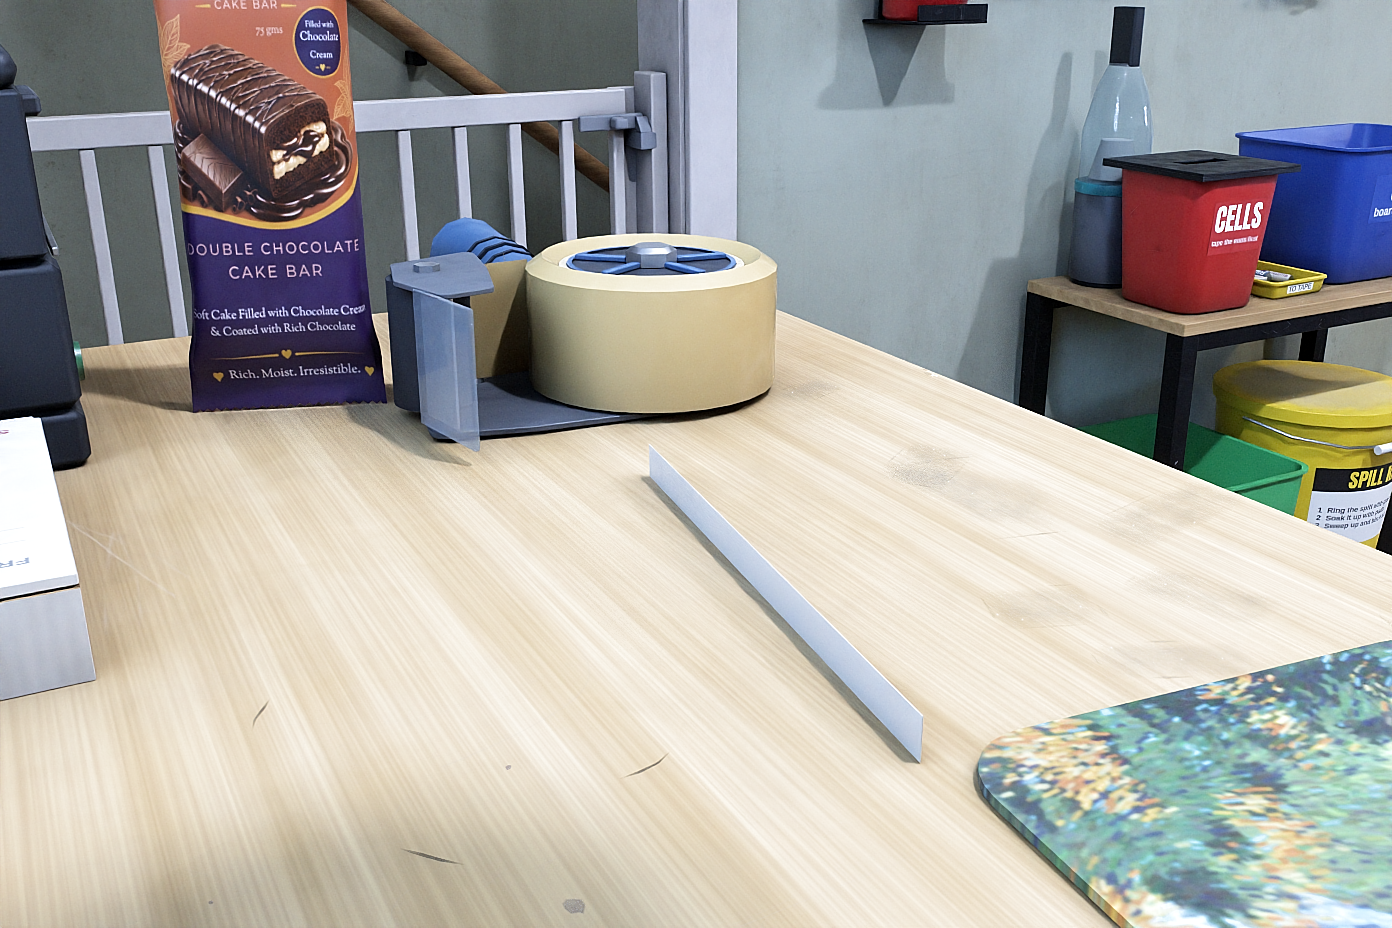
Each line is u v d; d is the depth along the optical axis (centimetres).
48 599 33.3
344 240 53.0
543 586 39.5
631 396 53.0
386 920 25.7
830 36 181.0
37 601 33.2
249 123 51.2
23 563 34.0
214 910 26.0
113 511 45.2
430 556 41.6
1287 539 42.3
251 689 34.0
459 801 29.4
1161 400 185.8
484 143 273.3
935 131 193.4
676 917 25.7
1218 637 36.2
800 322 68.5
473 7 264.2
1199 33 210.9
